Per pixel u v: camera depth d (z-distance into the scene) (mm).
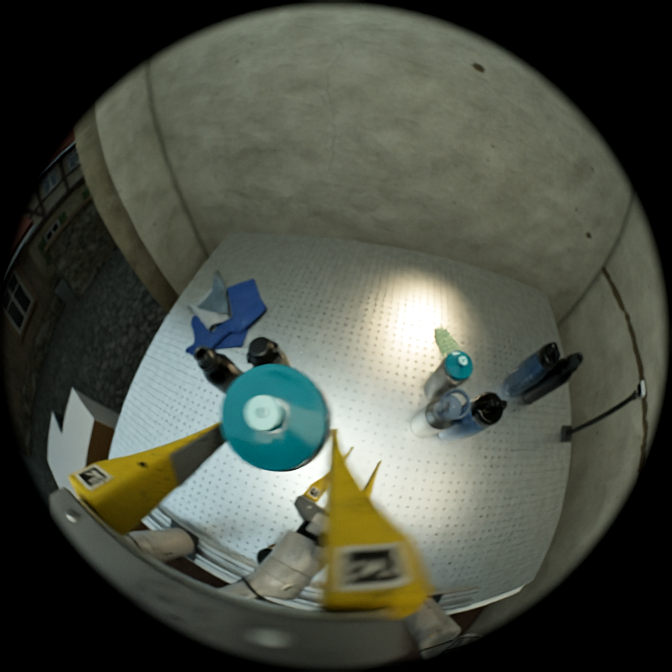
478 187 698
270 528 421
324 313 752
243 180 941
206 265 938
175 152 757
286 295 807
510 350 642
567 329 987
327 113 598
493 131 445
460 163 642
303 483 489
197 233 1323
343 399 602
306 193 972
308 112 601
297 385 140
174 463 83
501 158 532
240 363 670
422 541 380
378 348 676
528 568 198
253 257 931
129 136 430
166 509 412
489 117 398
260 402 120
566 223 573
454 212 850
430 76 339
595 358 661
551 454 428
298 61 364
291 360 669
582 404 707
